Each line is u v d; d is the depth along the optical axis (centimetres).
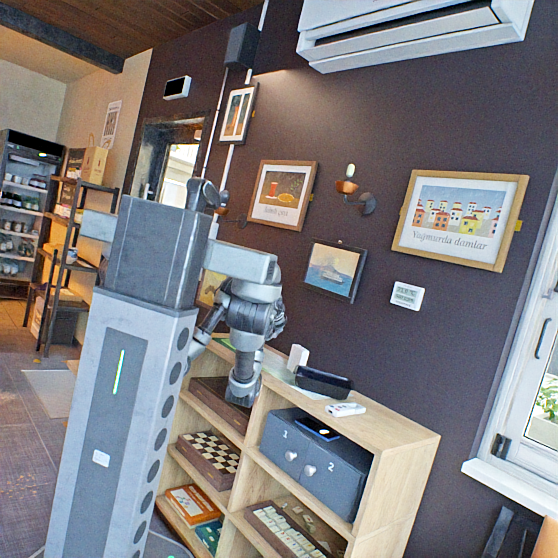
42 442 236.5
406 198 158.3
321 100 199.4
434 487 140.4
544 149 127.3
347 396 149.9
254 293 118.1
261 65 236.9
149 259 106.6
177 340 106.6
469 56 148.0
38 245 410.2
